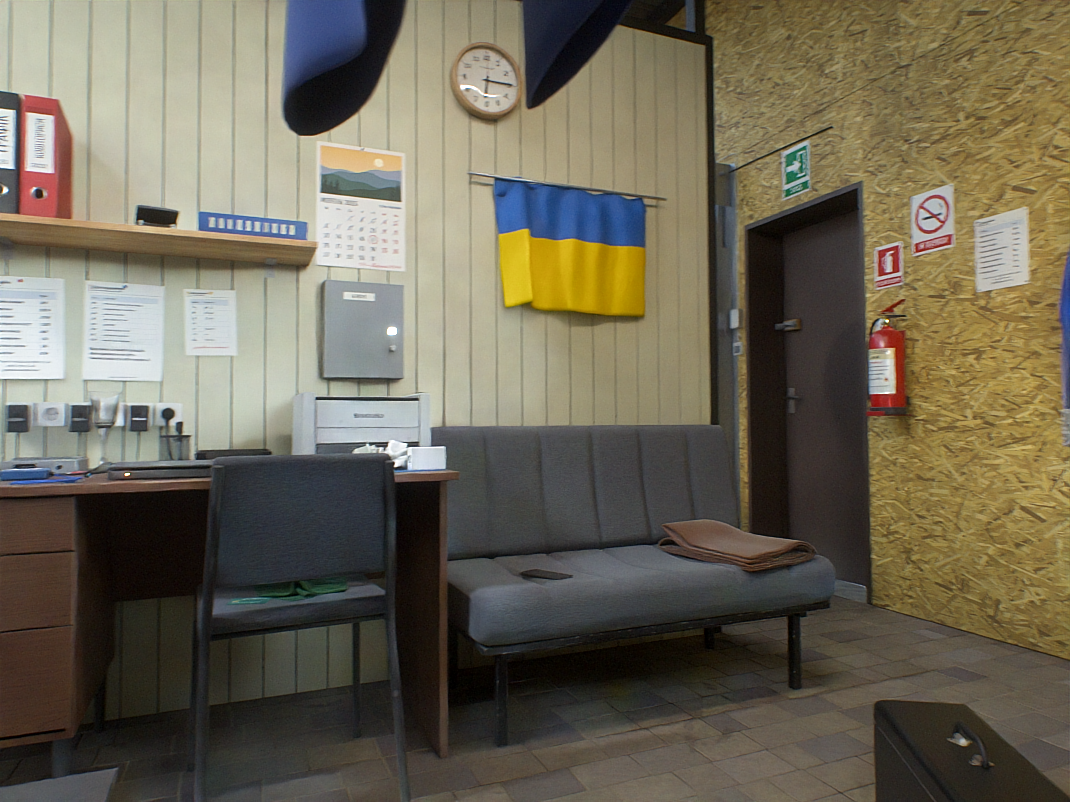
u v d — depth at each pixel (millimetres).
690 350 2983
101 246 2110
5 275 2071
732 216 4391
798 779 1757
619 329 2855
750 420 4237
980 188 2943
